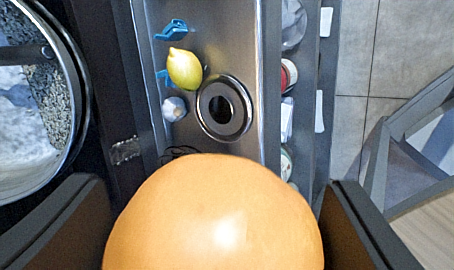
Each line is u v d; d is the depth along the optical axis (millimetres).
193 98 495
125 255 51
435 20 988
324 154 1287
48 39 336
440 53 1007
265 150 451
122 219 60
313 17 776
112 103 523
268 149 456
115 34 509
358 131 1260
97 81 490
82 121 501
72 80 382
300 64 842
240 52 408
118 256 53
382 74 1128
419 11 1000
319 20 795
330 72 1147
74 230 54
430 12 988
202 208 52
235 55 415
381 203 592
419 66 1050
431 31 1001
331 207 63
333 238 62
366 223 51
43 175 421
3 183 451
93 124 707
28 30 385
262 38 386
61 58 345
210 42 433
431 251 420
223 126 465
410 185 1211
